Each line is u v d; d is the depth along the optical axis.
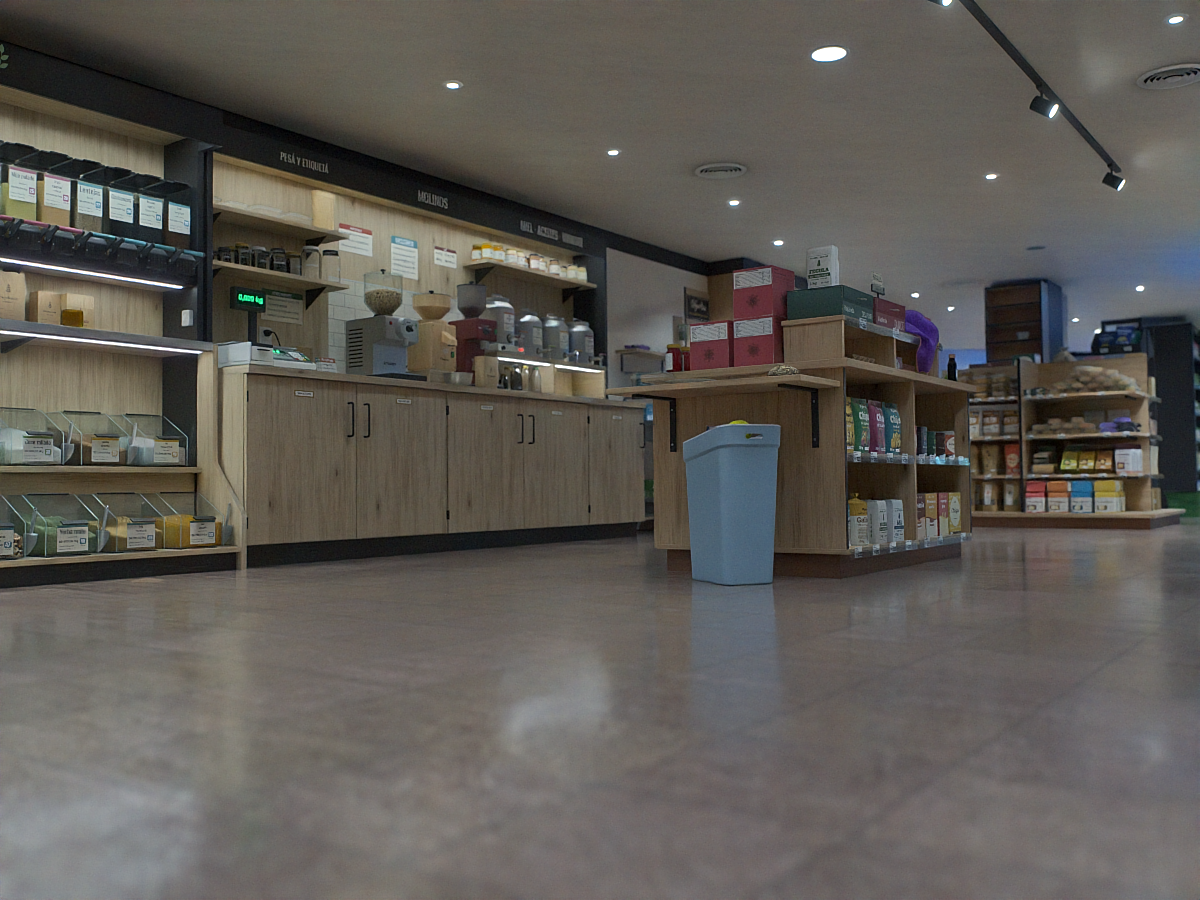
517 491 6.195
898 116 5.581
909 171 6.574
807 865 0.986
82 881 0.966
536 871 0.979
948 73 5.000
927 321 4.568
